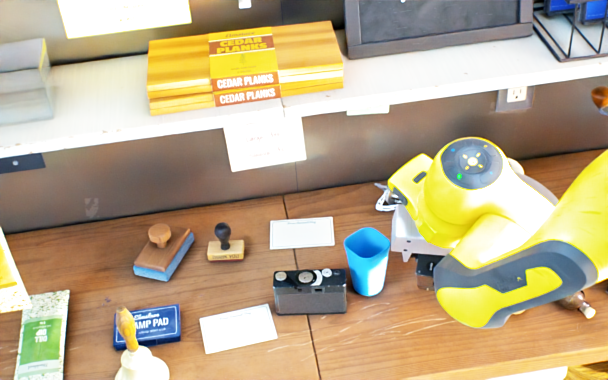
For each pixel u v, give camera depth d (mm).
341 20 1383
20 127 1216
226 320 1345
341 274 1319
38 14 1300
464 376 1248
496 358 1251
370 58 1302
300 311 1340
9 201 1514
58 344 1314
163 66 1235
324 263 1436
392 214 1524
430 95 1232
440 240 1054
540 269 794
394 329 1309
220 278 1425
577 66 1243
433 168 957
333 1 1359
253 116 1211
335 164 1569
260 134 1498
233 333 1323
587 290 1346
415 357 1263
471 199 931
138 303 1392
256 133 1495
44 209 1536
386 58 1299
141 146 1481
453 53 1297
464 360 1252
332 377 1244
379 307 1348
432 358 1259
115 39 1345
